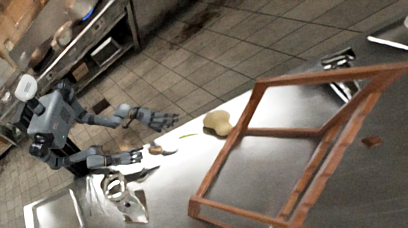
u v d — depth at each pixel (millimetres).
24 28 2097
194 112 1392
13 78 2564
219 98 1306
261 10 1305
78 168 1527
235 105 669
